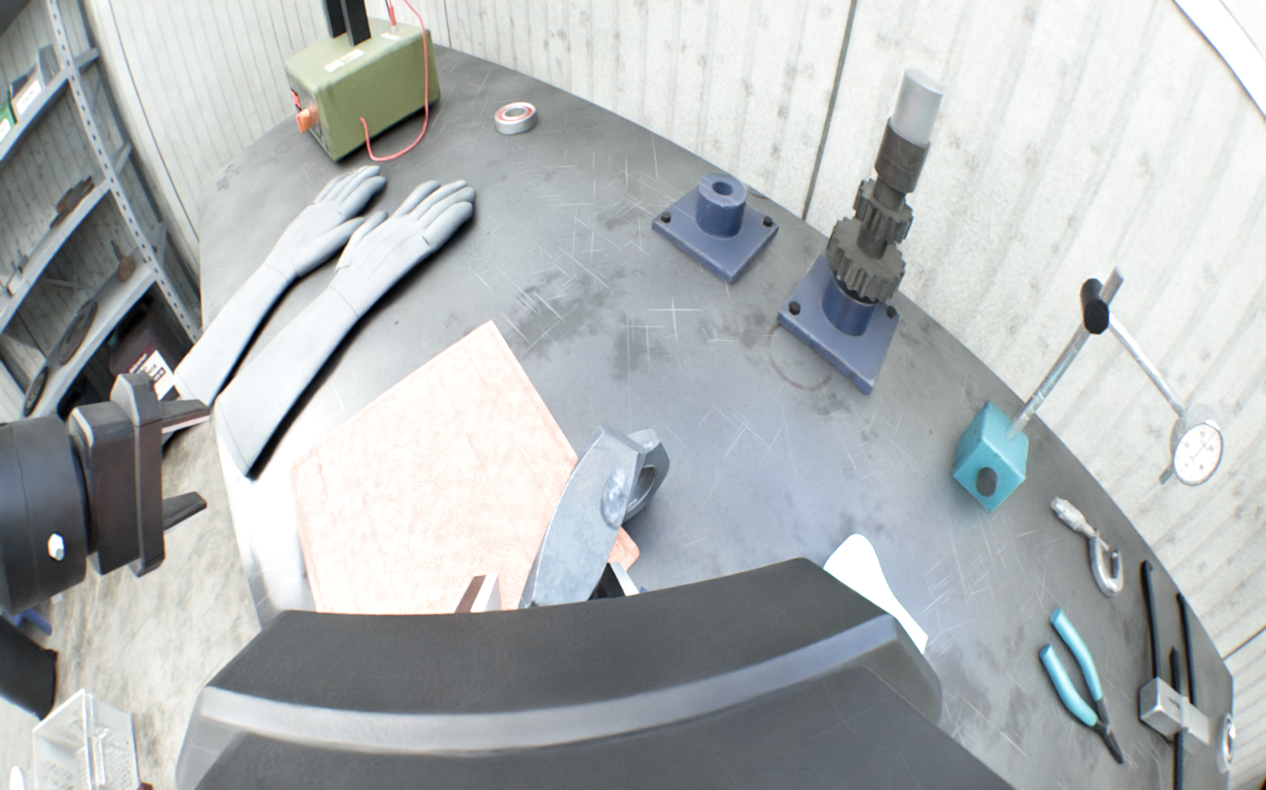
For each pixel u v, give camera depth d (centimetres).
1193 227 15.9
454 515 32.5
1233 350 13.9
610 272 47.8
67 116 56.3
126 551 15.5
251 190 62.9
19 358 58.8
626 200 55.3
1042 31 23.0
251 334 41.5
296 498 32.0
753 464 35.9
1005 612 27.7
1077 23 19.6
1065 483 33.9
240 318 41.3
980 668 25.6
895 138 29.8
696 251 48.5
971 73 31.1
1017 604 27.9
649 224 52.7
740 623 5.2
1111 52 17.9
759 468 35.7
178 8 84.0
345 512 31.8
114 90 73.2
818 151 49.6
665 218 50.4
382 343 42.0
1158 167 17.8
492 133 66.1
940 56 32.8
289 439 35.5
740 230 50.8
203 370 37.1
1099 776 17.3
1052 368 24.8
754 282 47.7
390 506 32.5
